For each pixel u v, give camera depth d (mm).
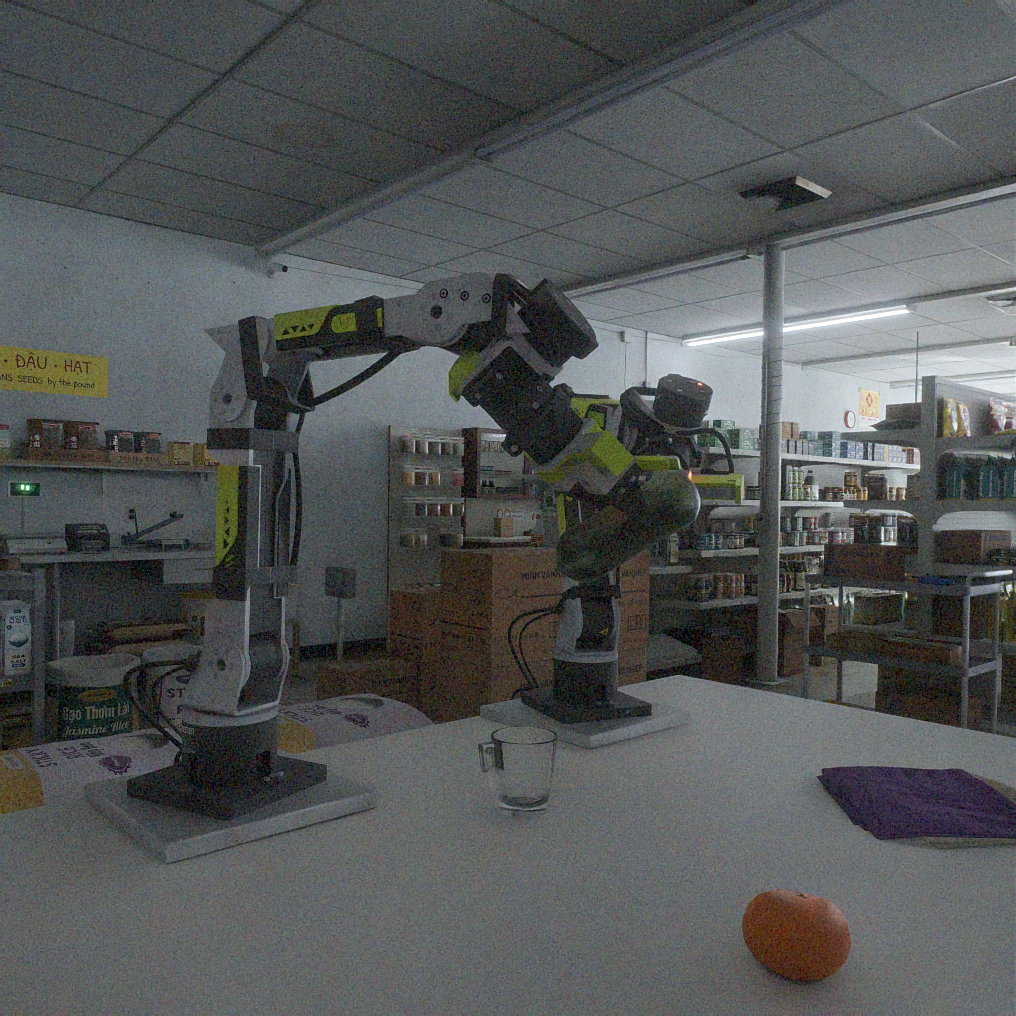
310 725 2195
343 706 2389
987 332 9020
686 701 1401
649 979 581
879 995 566
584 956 610
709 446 6121
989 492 4101
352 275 6827
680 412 962
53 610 4908
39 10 3260
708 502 5987
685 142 4377
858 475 8215
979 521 4681
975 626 4154
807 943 567
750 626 6392
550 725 1171
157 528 5610
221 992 559
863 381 12341
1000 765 1075
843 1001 558
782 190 4934
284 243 6022
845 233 5541
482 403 751
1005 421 4757
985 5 3151
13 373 5280
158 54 3572
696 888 720
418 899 693
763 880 737
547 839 820
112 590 5691
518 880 731
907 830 837
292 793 883
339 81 3783
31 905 675
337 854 779
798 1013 545
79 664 3951
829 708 1365
